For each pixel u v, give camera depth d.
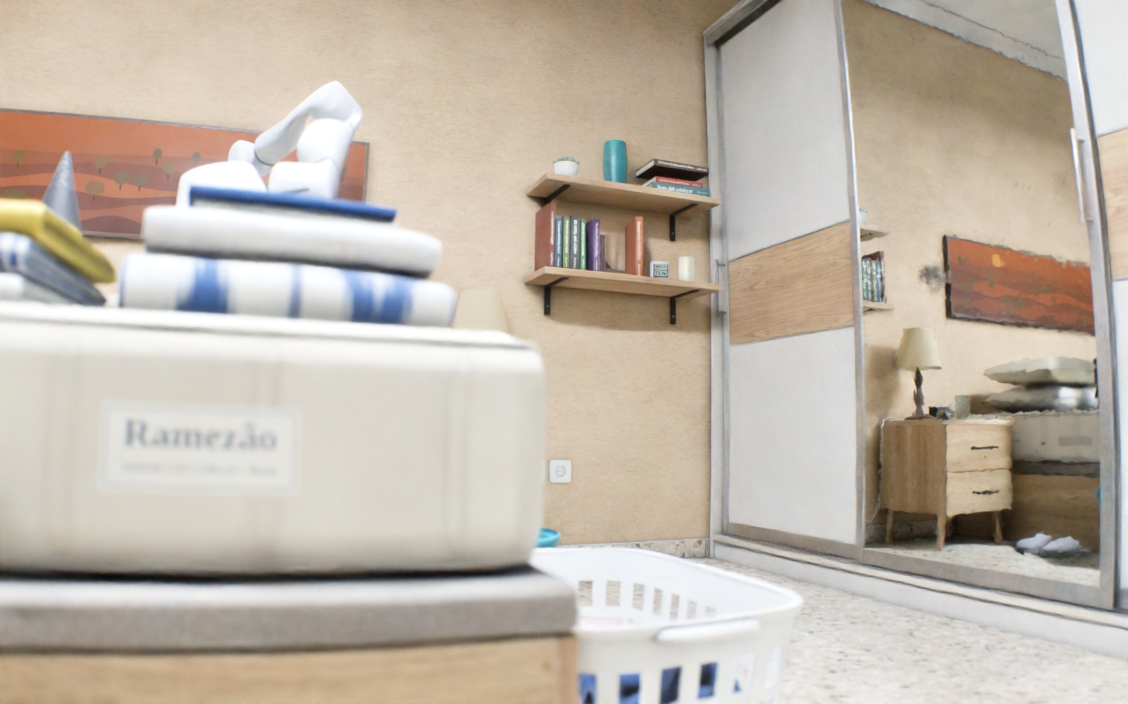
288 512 0.617
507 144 2.786
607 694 0.835
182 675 0.547
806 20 2.569
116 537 0.568
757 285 2.811
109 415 0.573
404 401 0.661
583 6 2.958
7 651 0.507
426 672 0.616
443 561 0.667
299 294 0.723
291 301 0.720
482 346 0.699
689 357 2.977
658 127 3.026
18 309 0.573
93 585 0.559
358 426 0.645
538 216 2.726
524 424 0.702
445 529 0.663
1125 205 1.489
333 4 2.595
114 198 2.260
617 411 2.846
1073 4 1.590
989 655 1.488
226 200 0.747
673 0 3.119
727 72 3.047
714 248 3.024
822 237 2.477
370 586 0.632
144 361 0.587
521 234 2.773
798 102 2.611
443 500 0.665
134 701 0.532
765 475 2.702
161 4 2.378
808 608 2.014
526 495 0.697
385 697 0.601
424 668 0.615
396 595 0.613
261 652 0.573
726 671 0.887
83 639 0.520
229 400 0.609
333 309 0.740
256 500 0.609
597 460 2.800
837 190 2.413
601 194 2.762
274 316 0.721
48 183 2.187
